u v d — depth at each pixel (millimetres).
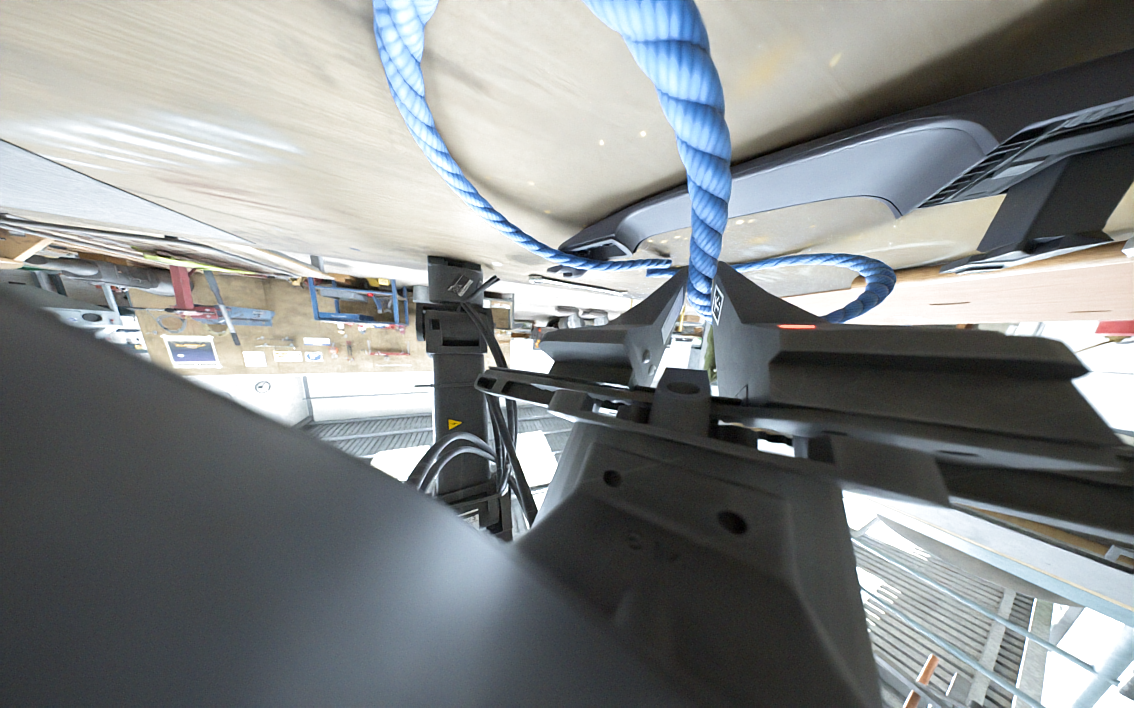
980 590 3169
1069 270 186
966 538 1305
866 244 161
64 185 130
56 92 77
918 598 3067
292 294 3150
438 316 223
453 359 226
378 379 8106
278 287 3083
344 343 3486
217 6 55
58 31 61
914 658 2448
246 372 3145
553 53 61
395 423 8148
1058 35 53
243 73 69
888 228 139
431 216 149
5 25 60
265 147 97
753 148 87
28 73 71
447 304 249
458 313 239
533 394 87
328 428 7457
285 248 222
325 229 175
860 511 4868
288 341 3240
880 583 3281
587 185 112
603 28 55
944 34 54
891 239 152
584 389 62
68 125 90
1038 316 394
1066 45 55
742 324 57
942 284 238
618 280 286
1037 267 151
